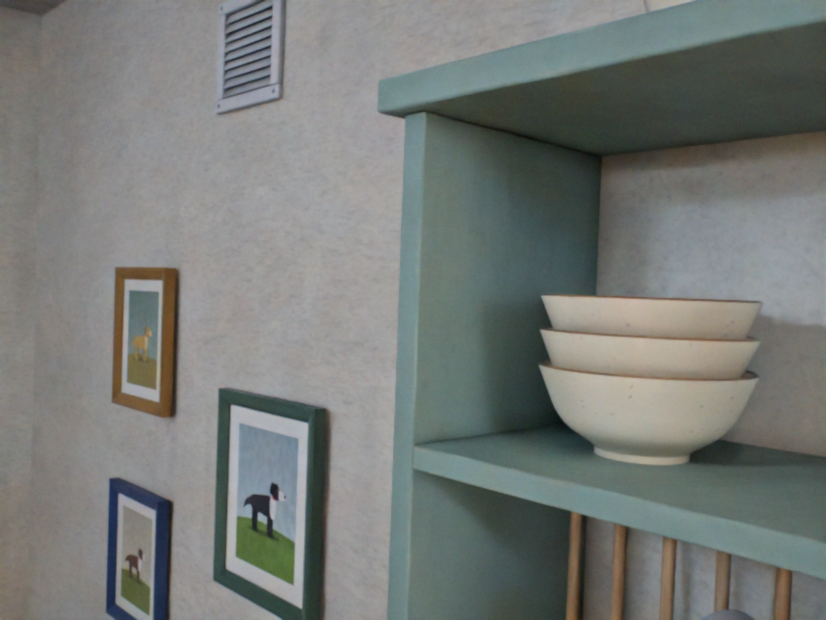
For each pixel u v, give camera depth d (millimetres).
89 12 1627
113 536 1458
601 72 460
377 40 979
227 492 1181
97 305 1583
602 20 747
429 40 914
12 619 1834
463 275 607
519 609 673
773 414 616
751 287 629
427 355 584
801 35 385
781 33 383
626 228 711
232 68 1219
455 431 608
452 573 613
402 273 587
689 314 498
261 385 1157
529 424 672
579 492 473
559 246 691
